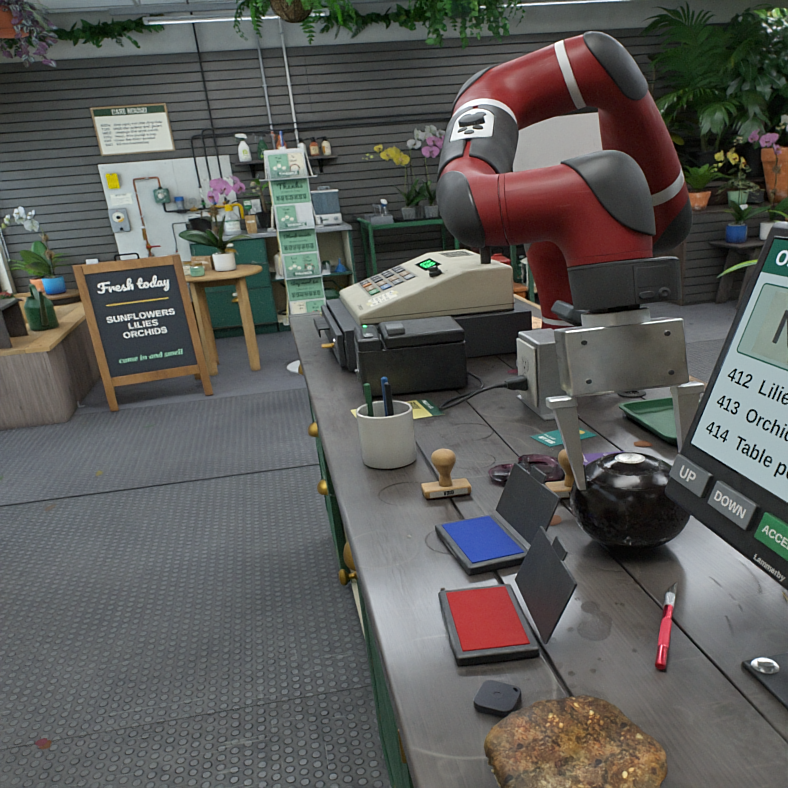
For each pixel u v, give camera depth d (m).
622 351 0.768
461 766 0.565
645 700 0.617
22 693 1.955
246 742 1.726
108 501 3.084
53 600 2.381
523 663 0.673
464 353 1.436
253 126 5.822
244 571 2.463
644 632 0.702
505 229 0.767
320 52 5.728
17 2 4.088
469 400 1.400
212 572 2.473
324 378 1.619
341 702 1.830
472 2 4.353
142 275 4.259
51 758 1.725
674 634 0.696
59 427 4.061
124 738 1.769
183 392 4.549
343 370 1.670
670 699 0.616
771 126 6.189
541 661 0.674
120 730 1.796
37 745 1.769
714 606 0.733
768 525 0.539
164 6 4.977
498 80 1.036
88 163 5.734
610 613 0.734
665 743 0.571
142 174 5.809
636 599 0.753
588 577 0.798
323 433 1.289
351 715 1.784
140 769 1.672
